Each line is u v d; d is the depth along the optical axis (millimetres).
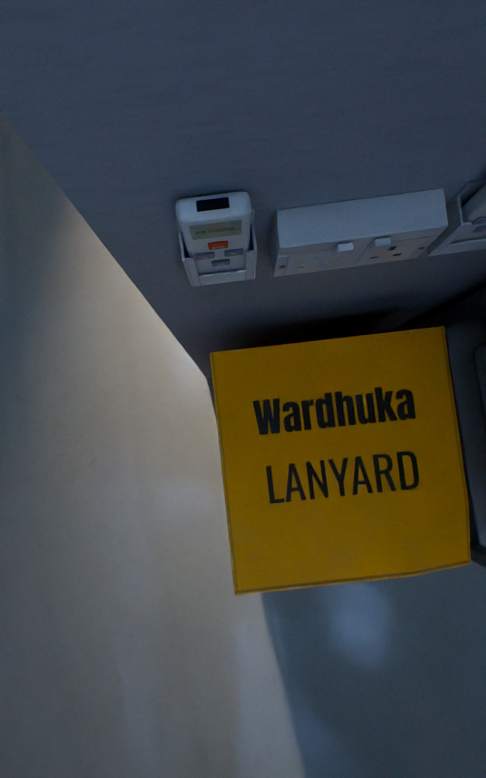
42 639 1735
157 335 1802
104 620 1739
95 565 1751
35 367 1795
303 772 1708
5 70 255
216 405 796
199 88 284
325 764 1710
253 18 241
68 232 1826
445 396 797
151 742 1714
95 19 231
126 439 1779
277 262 491
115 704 1722
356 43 265
